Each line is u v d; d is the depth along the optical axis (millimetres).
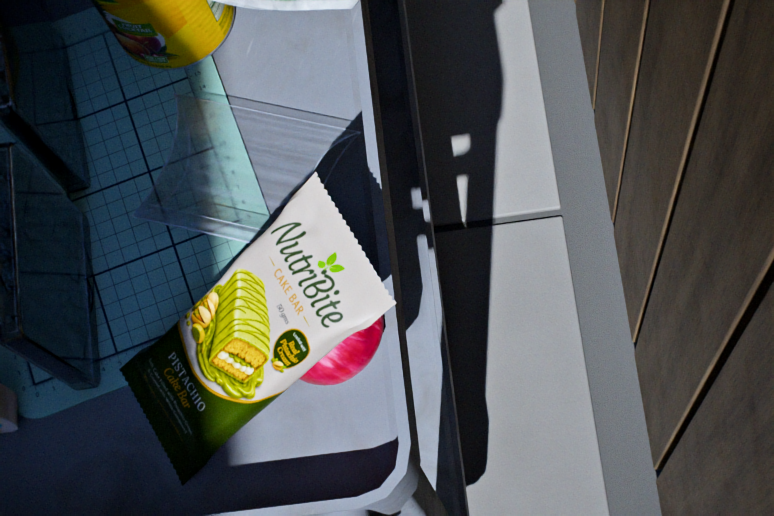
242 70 787
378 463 707
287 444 716
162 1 717
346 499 658
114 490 719
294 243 632
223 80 787
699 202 892
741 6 681
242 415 671
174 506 712
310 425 717
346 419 716
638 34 1075
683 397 1105
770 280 738
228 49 792
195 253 752
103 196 769
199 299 743
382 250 695
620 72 1229
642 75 1085
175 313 743
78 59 799
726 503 954
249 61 788
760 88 664
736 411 860
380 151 737
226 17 782
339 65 781
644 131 1120
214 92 782
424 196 1355
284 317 639
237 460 716
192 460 701
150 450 723
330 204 626
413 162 1415
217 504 710
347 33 786
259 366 654
